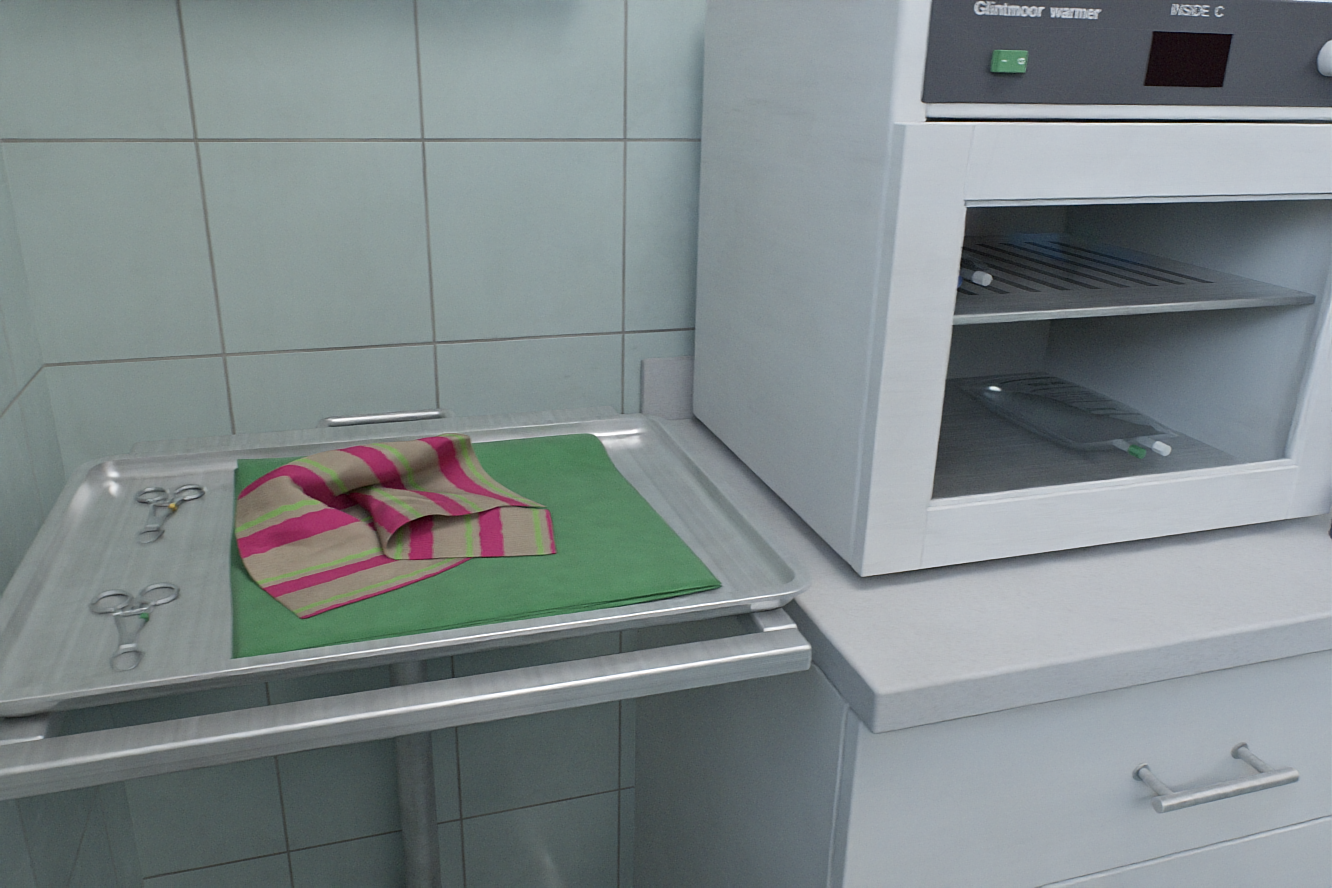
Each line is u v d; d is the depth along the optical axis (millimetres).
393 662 592
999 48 689
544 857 1326
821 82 778
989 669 694
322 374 1036
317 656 566
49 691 530
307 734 544
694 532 761
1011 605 776
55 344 954
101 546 719
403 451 766
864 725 700
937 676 684
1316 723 848
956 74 686
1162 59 728
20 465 863
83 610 637
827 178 782
